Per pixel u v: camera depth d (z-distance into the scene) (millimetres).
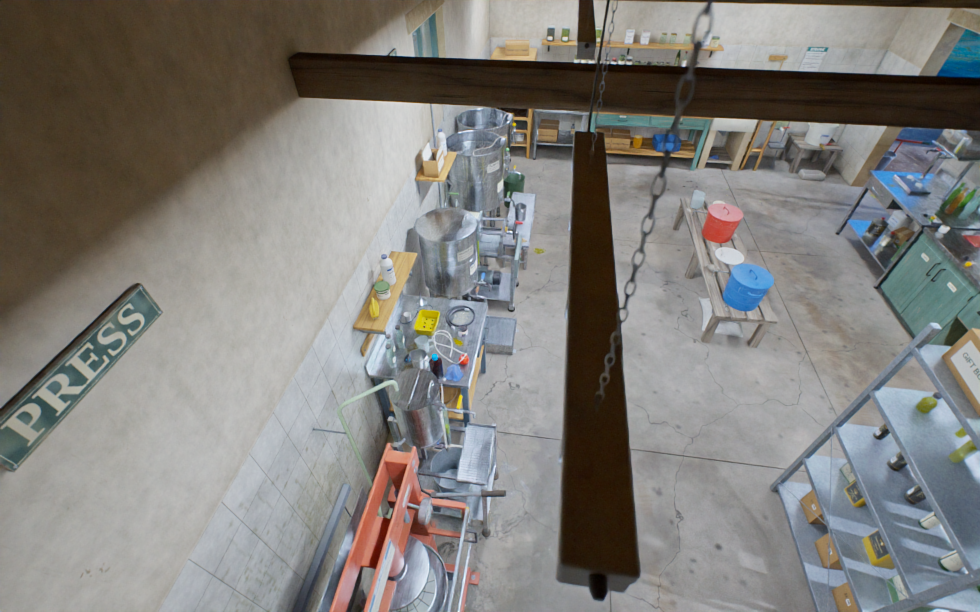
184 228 1422
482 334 3431
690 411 3820
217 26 1475
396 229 3390
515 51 6312
